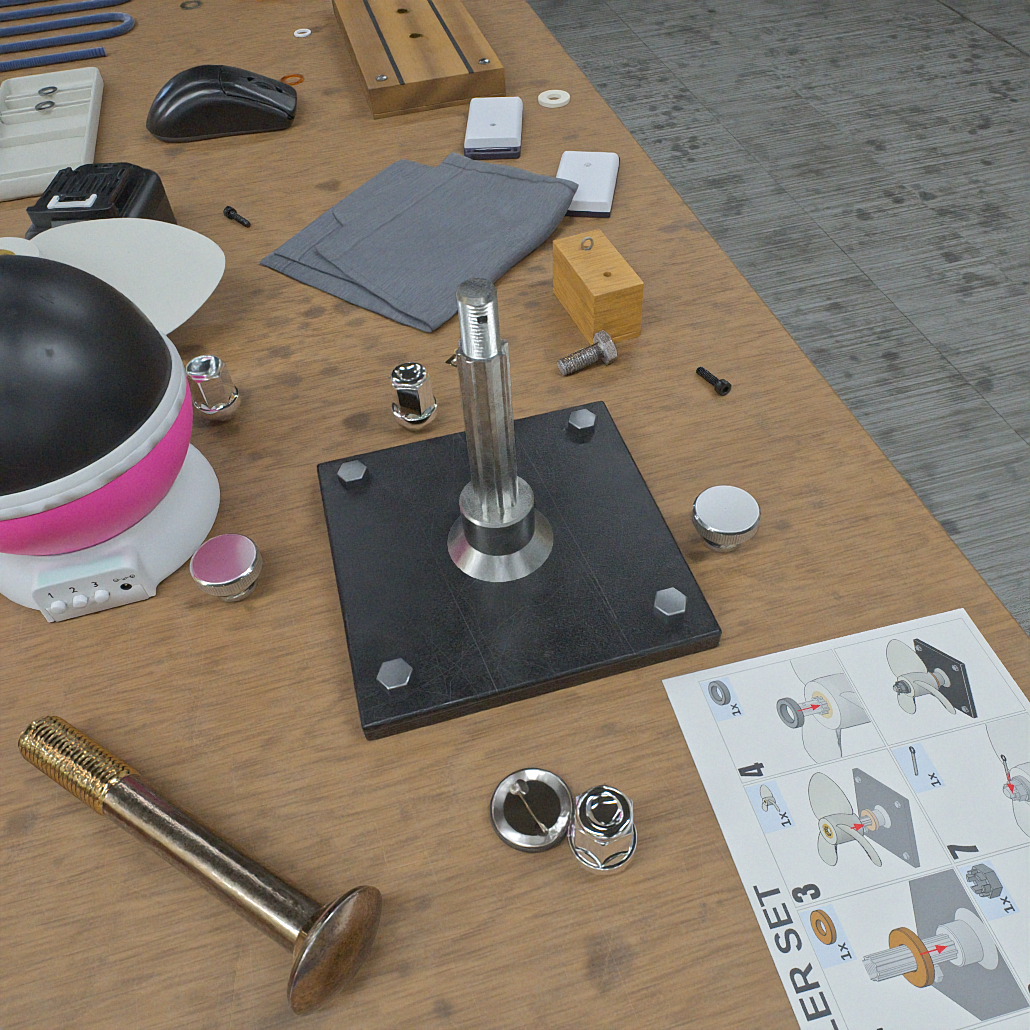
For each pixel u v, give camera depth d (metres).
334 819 0.323
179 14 0.865
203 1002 0.284
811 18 3.049
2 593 0.394
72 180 0.539
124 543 0.381
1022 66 2.730
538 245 0.559
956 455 1.656
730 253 2.129
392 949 0.292
